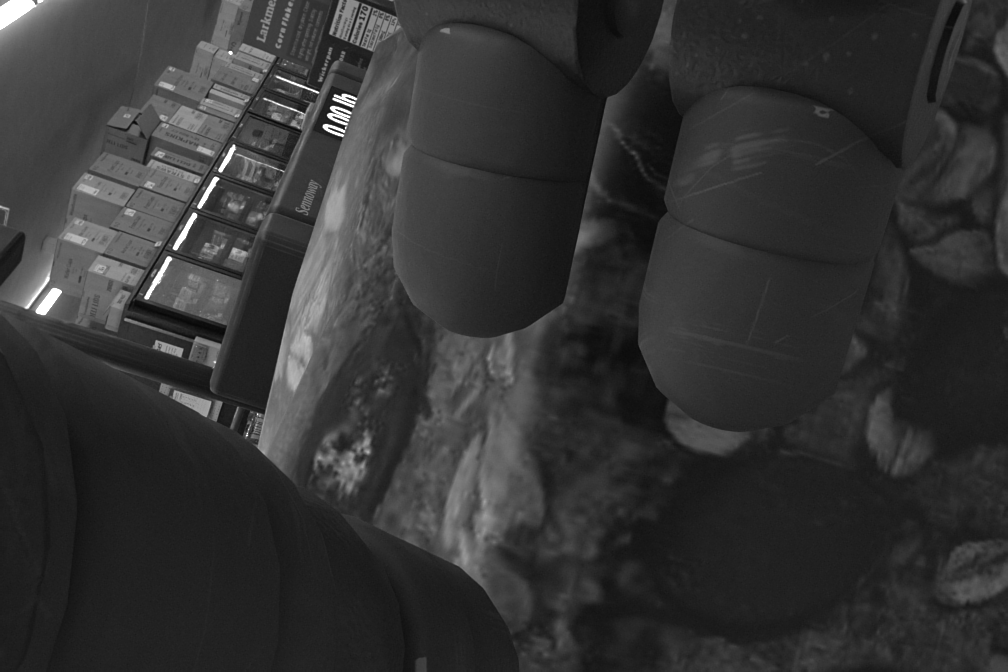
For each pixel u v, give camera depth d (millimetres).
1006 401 114
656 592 101
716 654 102
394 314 116
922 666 110
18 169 7863
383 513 106
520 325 85
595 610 99
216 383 550
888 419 109
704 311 71
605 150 107
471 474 101
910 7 61
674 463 103
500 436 101
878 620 108
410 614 55
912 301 111
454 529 100
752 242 68
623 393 102
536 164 78
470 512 100
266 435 152
